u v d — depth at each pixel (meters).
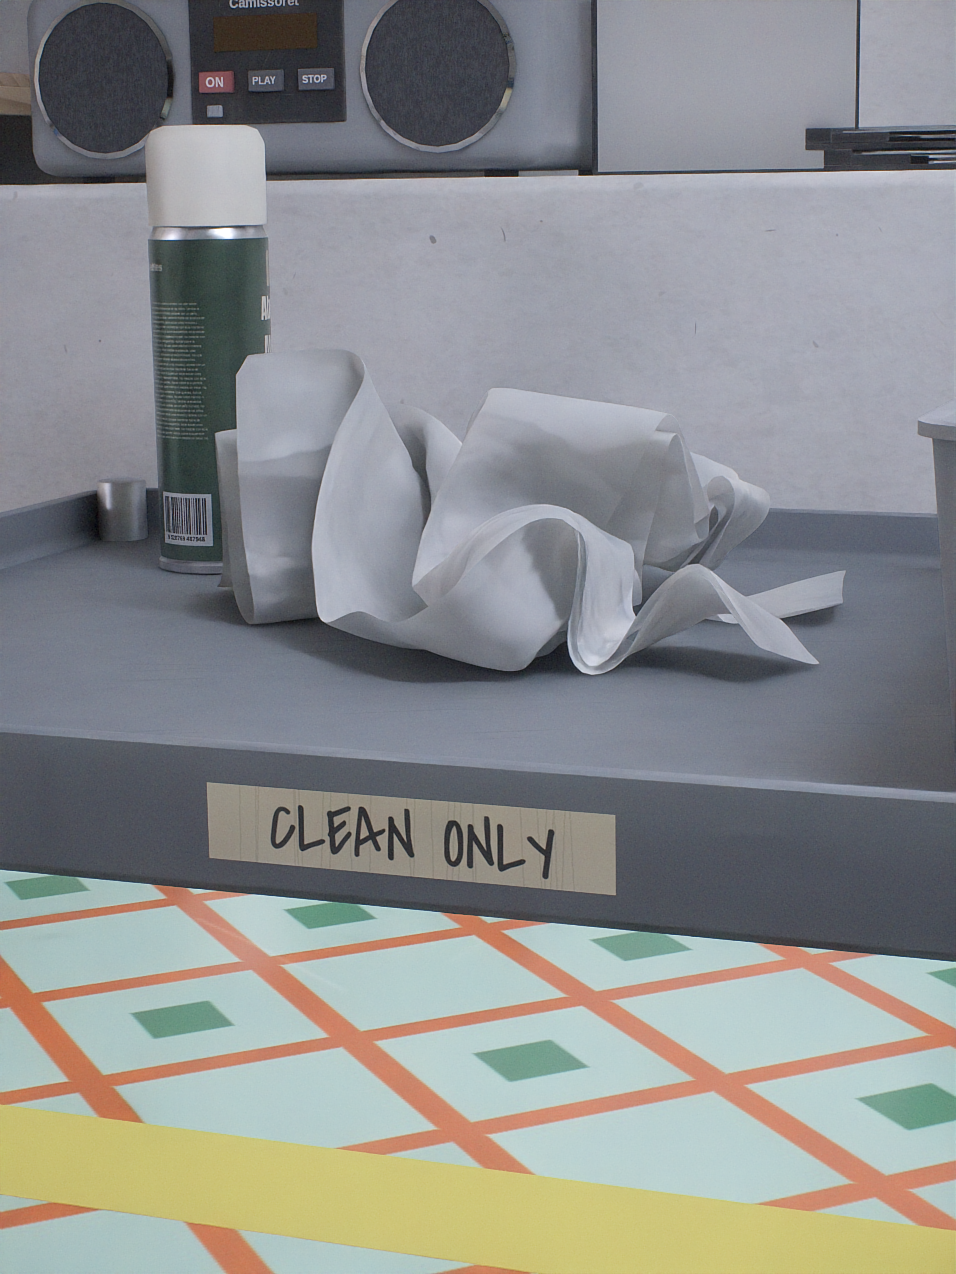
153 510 1.248
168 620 1.003
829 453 1.150
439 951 0.556
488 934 0.568
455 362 1.209
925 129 1.133
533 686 0.860
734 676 0.872
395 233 1.208
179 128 1.089
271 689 0.862
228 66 1.276
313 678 0.880
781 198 1.137
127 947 0.563
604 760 0.749
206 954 0.557
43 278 1.283
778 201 1.137
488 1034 0.501
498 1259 0.396
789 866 0.620
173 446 1.115
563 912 0.645
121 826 0.689
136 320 1.268
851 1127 0.449
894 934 0.613
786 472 1.159
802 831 0.617
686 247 1.157
